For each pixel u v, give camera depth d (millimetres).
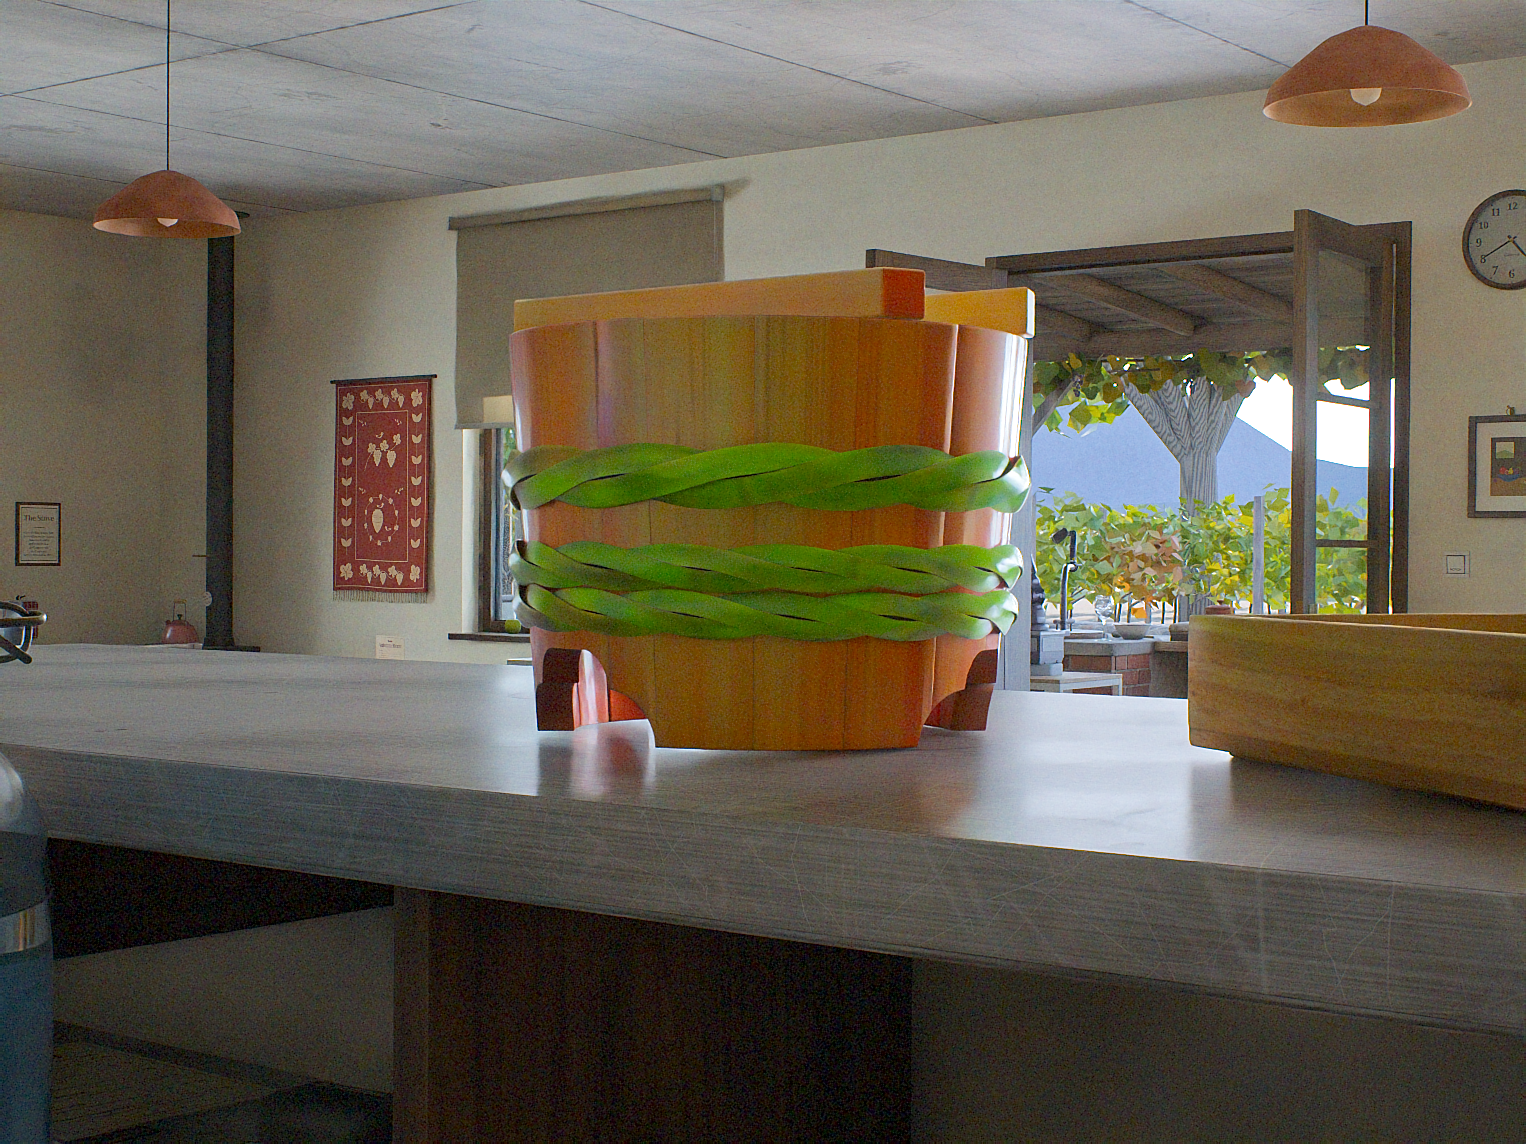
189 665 1414
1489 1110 886
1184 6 6407
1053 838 587
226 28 6768
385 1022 1343
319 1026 1379
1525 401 7011
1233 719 805
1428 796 697
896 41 6873
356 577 10248
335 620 10357
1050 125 8042
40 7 6522
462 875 697
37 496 10582
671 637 830
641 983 899
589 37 6851
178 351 11043
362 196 9978
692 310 879
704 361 817
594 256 9355
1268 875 533
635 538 833
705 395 818
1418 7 6398
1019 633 8333
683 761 794
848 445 821
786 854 620
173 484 11071
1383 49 4105
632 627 833
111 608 10917
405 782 716
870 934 603
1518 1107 879
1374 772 712
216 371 10473
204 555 10421
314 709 1037
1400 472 7248
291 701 1089
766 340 813
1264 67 7200
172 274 11068
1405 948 512
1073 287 10786
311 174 9401
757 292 858
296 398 10515
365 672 1349
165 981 1470
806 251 8706
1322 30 6687
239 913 1191
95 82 7570
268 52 7092
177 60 7218
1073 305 11717
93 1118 1266
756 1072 960
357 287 10257
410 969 811
